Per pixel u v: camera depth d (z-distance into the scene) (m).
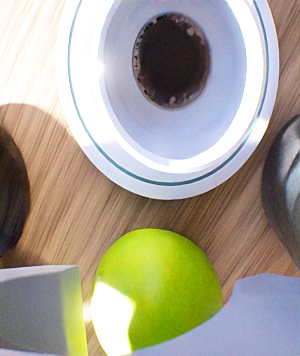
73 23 0.139
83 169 0.172
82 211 0.180
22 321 0.077
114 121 0.103
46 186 0.176
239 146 0.155
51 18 0.149
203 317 0.130
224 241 0.183
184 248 0.142
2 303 0.070
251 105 0.100
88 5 0.137
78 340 0.110
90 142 0.156
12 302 0.074
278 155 0.151
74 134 0.155
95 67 0.098
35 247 0.188
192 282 0.131
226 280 0.191
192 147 0.116
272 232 0.181
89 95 0.151
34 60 0.156
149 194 0.163
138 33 0.132
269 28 0.136
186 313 0.126
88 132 0.155
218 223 0.180
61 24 0.139
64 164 0.172
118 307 0.131
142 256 0.134
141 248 0.138
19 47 0.153
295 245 0.125
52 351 0.088
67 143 0.168
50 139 0.168
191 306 0.127
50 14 0.148
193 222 0.180
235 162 0.156
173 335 0.123
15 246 0.188
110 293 0.135
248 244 0.183
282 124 0.162
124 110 0.121
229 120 0.113
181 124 0.137
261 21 0.136
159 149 0.113
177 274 0.130
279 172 0.146
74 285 0.111
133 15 0.122
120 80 0.129
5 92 0.160
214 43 0.129
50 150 0.170
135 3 0.113
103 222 0.181
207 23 0.126
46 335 0.086
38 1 0.146
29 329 0.080
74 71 0.147
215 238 0.182
